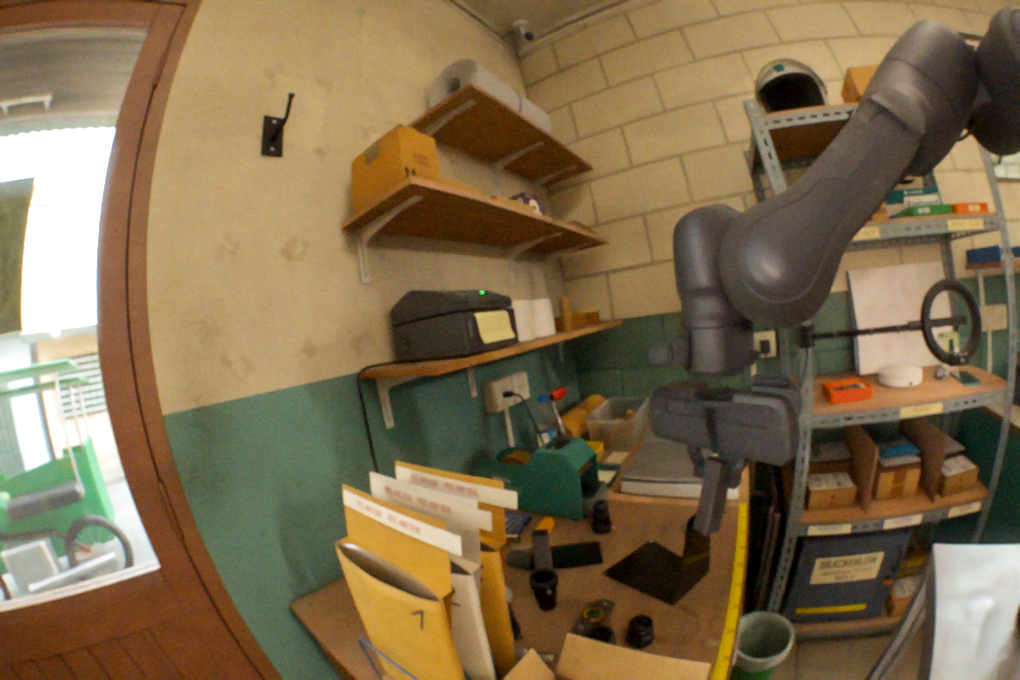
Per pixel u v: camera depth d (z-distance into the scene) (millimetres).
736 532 517
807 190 182
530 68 1411
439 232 859
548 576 476
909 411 487
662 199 1202
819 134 649
